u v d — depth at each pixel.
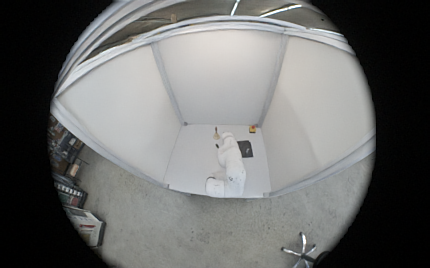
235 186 0.362
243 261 0.857
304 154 0.419
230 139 0.577
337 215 0.858
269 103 0.877
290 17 1.866
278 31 0.413
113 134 0.409
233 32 0.504
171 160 1.012
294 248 0.811
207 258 0.930
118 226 1.135
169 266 0.830
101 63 0.267
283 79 0.601
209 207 1.405
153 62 0.641
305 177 0.351
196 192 0.808
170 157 1.034
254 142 1.056
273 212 1.232
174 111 1.088
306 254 0.634
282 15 1.908
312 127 0.368
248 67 0.689
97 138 0.319
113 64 0.338
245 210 1.323
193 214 1.351
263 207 1.308
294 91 0.494
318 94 0.312
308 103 0.386
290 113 0.558
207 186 0.410
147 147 0.688
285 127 0.624
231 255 0.936
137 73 0.516
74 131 0.197
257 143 1.045
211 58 0.671
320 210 1.036
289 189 0.457
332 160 0.244
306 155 0.402
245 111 1.048
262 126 1.105
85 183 1.605
